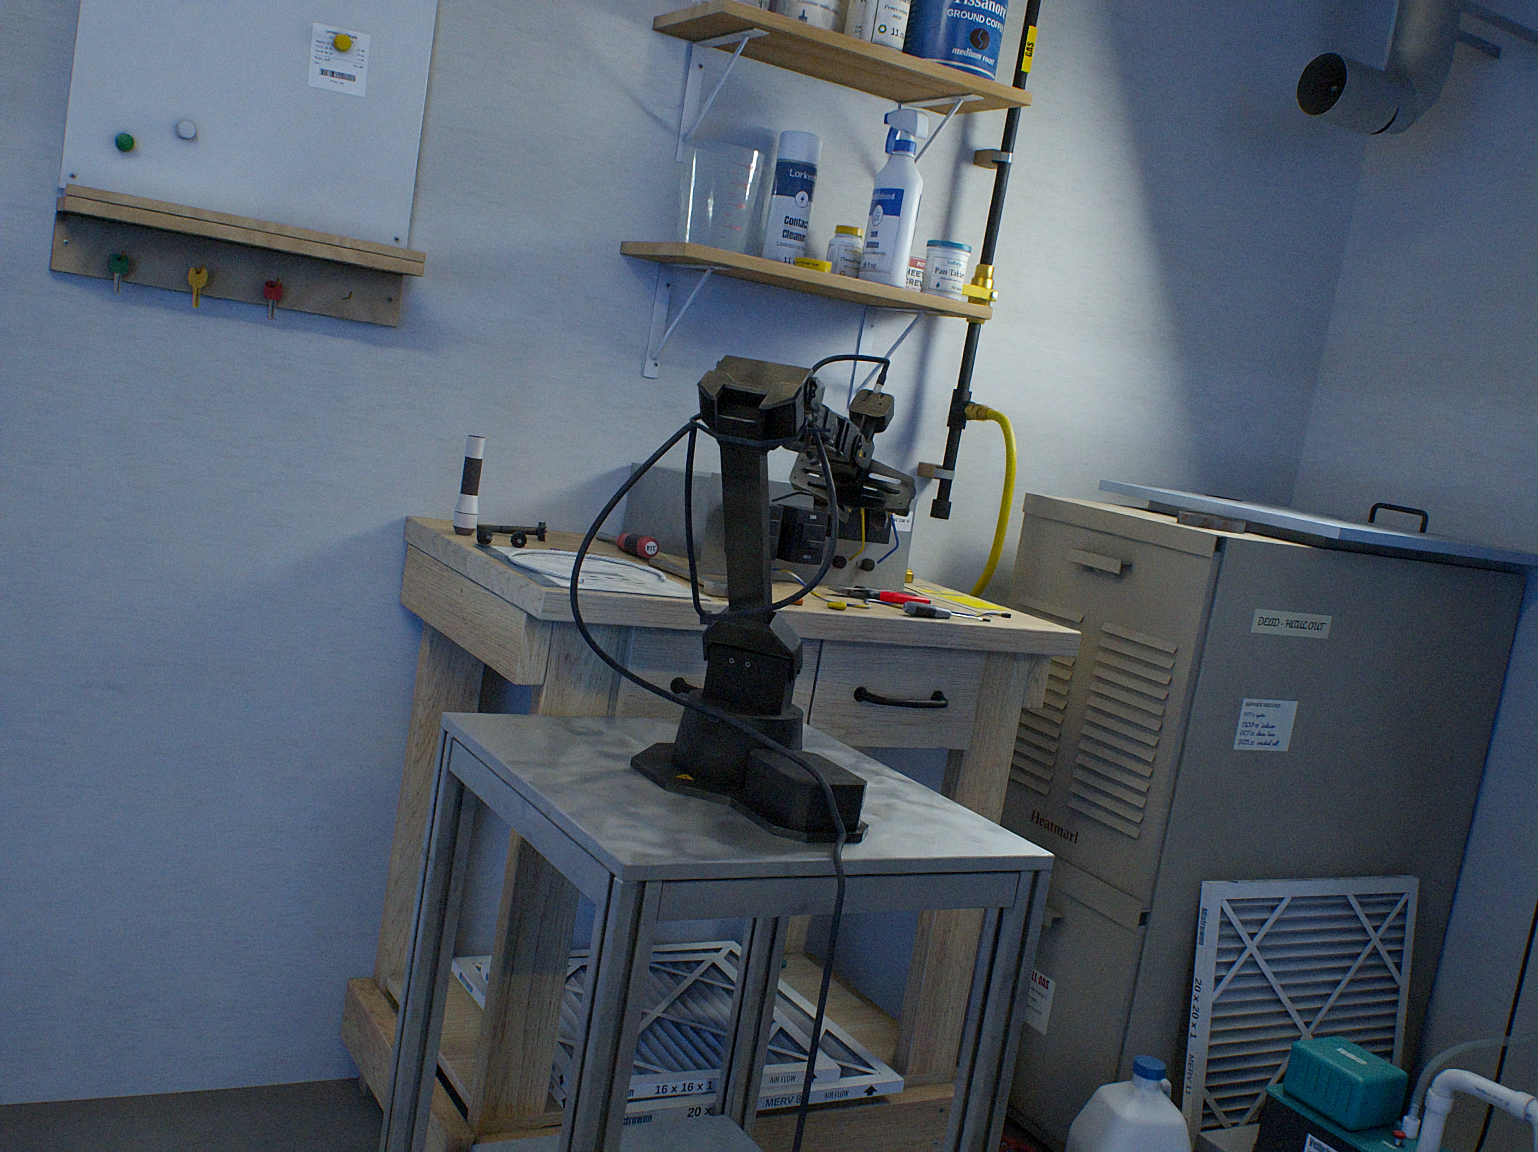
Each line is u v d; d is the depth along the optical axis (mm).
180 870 2156
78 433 1984
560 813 1406
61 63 1893
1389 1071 2067
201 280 1994
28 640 2002
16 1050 2093
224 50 1970
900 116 2318
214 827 2167
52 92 1894
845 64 2265
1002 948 1534
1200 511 2634
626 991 1320
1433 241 2862
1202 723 2314
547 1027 1923
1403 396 2893
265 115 2009
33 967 2083
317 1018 2297
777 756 1517
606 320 2306
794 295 2454
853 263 2400
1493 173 2763
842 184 2458
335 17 2028
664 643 1878
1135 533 2398
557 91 2203
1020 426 2728
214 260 2008
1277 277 2961
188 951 2183
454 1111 1950
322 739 2218
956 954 2234
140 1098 2181
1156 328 2838
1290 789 2439
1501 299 2732
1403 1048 2721
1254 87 2840
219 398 2060
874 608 2057
